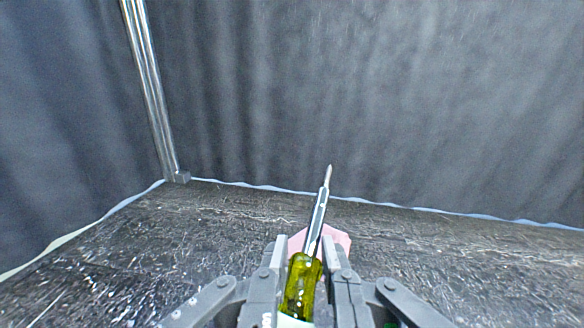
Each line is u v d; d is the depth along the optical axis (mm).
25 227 343
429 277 383
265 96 547
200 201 565
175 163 647
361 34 449
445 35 428
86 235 418
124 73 497
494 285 375
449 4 403
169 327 64
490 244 481
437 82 467
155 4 485
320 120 546
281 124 571
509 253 456
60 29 364
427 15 412
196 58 525
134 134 541
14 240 328
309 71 495
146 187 596
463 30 415
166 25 499
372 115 525
